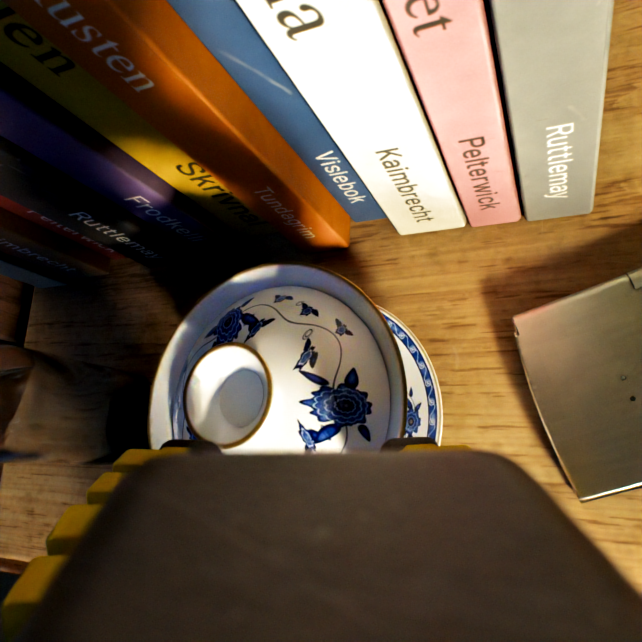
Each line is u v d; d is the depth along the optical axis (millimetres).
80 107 152
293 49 116
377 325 144
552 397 166
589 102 127
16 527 252
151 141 167
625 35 192
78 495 242
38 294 283
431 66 118
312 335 144
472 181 165
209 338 158
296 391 138
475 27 107
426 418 171
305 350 142
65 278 274
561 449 162
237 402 141
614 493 158
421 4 102
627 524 158
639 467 153
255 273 163
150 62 118
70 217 204
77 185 186
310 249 218
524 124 136
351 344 144
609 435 158
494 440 178
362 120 139
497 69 128
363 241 214
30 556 245
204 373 140
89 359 258
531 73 118
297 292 157
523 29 107
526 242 189
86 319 265
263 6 105
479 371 185
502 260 190
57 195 187
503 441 177
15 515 254
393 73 122
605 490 155
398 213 189
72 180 184
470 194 173
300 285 160
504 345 184
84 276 269
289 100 145
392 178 166
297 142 163
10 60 135
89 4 103
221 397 143
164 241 226
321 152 168
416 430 174
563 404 165
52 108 152
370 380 141
